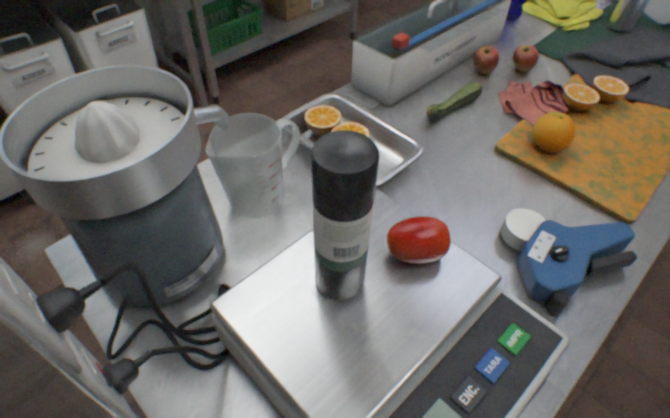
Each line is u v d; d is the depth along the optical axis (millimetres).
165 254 558
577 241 664
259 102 2510
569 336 604
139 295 593
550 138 804
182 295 622
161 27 2529
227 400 546
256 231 728
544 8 1283
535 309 633
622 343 1536
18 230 1869
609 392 1421
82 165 490
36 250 1798
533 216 707
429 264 559
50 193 434
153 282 579
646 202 760
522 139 873
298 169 830
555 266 633
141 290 585
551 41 1167
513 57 1044
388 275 548
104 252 529
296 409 462
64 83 539
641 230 733
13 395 293
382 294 529
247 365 513
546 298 625
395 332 497
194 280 620
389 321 506
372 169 377
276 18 2737
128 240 517
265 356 477
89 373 369
